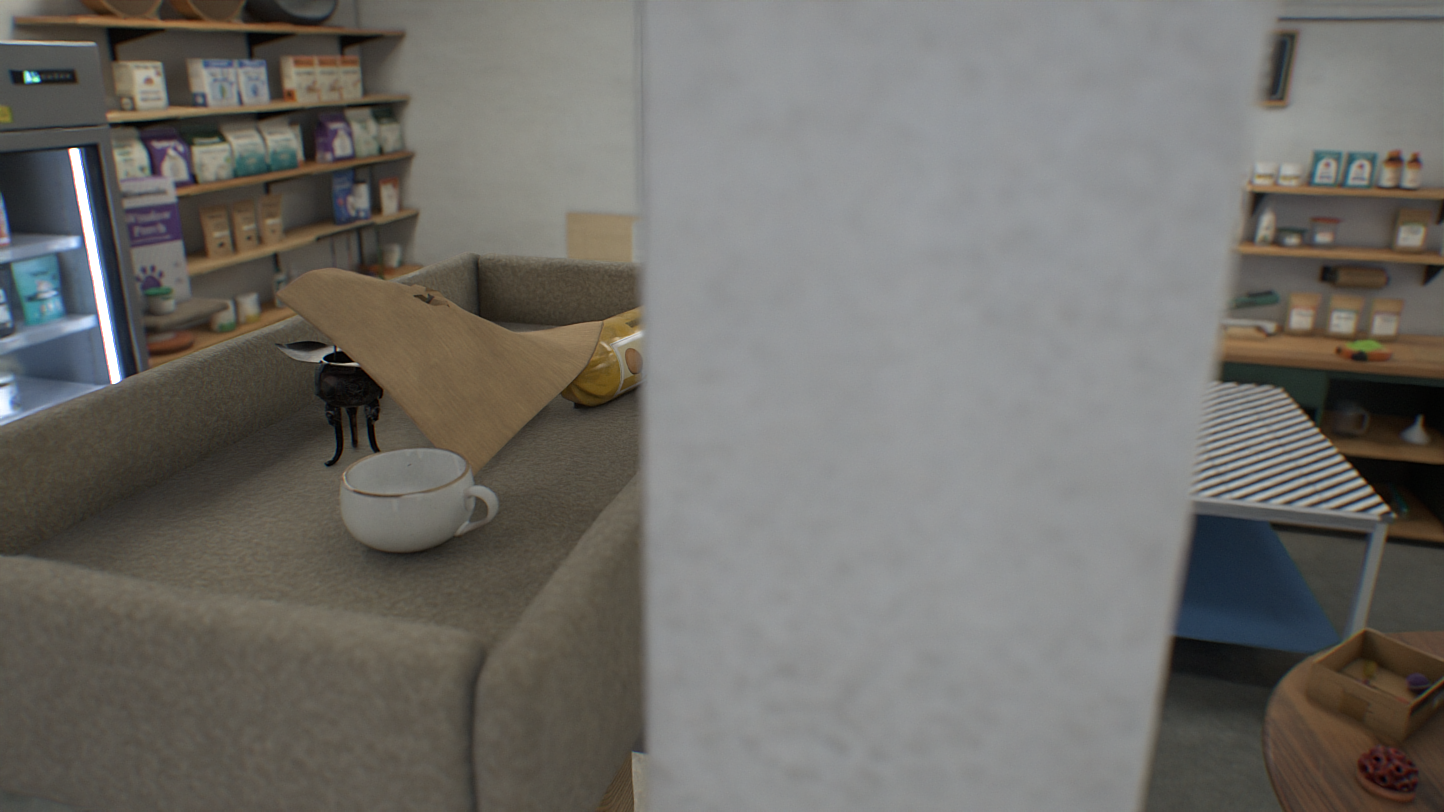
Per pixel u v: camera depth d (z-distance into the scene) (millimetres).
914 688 309
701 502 308
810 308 282
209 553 740
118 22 3806
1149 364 263
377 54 5735
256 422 972
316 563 728
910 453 287
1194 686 3507
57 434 758
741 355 291
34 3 3796
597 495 847
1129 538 278
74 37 3969
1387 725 2087
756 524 306
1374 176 4651
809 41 261
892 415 285
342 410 1036
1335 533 4637
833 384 286
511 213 5813
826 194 271
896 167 264
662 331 295
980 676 302
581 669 513
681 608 321
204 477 870
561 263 1334
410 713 471
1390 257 4523
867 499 294
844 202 271
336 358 870
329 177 5590
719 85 270
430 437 794
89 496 790
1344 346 4576
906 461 288
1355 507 3142
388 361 799
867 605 304
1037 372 271
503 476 882
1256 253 4659
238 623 493
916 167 263
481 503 829
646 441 308
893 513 293
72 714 531
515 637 481
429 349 828
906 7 252
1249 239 4864
